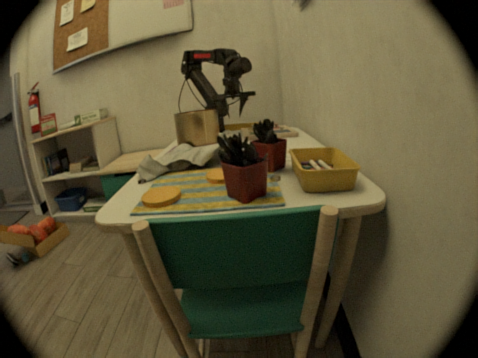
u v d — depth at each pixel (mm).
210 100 959
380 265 418
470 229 173
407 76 277
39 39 1195
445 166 225
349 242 422
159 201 402
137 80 1401
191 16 1231
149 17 1226
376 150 428
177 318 372
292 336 527
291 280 366
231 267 349
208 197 425
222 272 353
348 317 562
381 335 364
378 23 307
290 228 318
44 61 1282
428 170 266
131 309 782
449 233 216
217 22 1268
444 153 225
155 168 550
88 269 998
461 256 185
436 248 243
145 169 553
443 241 228
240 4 1218
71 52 1273
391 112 351
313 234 324
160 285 331
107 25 1223
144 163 552
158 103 1462
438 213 244
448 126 208
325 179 394
